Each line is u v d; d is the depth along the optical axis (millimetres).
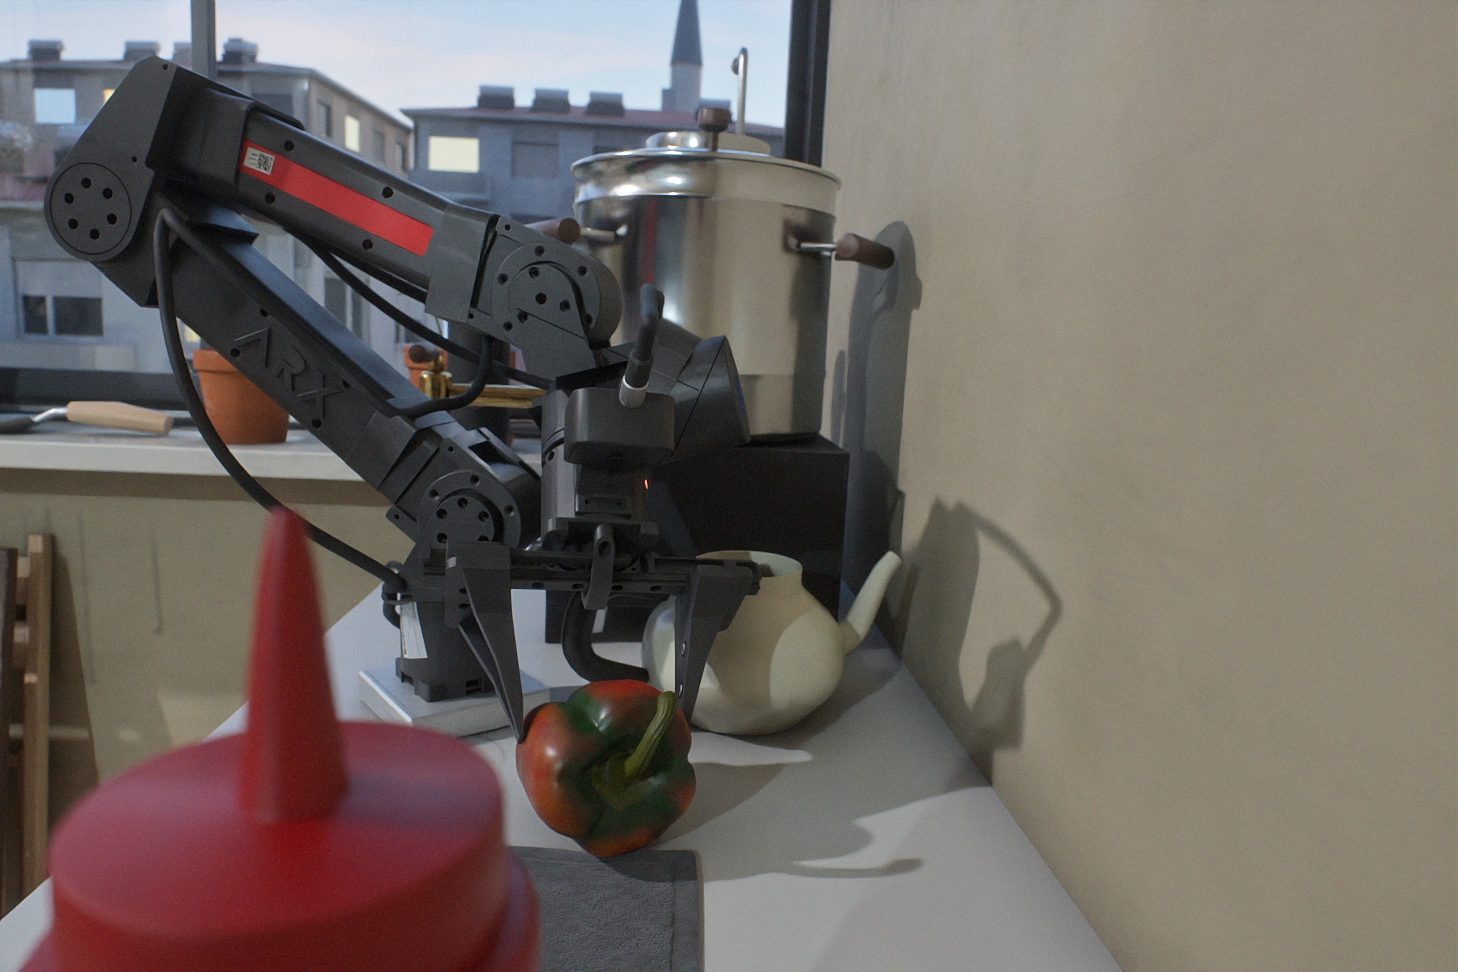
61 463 959
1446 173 213
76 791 1191
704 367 486
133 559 1146
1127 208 368
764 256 659
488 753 502
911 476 675
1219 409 302
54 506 1129
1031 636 448
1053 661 422
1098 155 394
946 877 405
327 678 98
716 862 409
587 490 458
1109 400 378
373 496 1151
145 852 89
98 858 88
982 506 524
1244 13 293
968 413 554
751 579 458
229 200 503
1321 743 248
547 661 647
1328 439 250
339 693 572
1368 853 229
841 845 427
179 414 1171
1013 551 475
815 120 1140
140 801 98
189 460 967
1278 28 276
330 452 981
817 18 1120
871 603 597
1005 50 511
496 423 900
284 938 81
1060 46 437
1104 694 372
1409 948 215
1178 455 325
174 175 498
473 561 421
